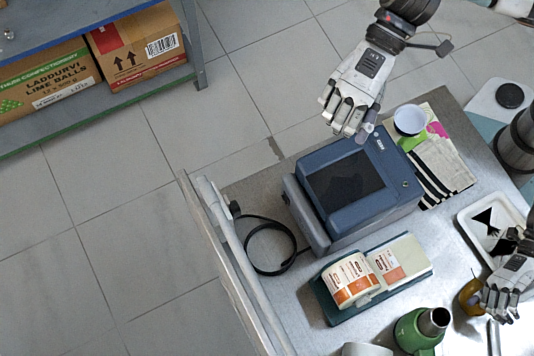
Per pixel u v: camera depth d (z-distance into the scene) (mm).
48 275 2251
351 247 1423
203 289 2242
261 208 1452
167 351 2166
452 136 1523
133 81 2340
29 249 2283
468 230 1419
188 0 2004
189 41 2597
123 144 2432
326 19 2644
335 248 1375
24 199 2349
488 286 1275
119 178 2383
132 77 2314
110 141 2436
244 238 1427
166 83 2368
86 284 2242
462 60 2585
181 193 2366
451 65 2576
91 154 2415
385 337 1355
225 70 2552
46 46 1880
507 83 2284
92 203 2347
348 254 1294
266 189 1469
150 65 2301
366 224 1312
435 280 1400
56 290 2233
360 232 1354
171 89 2518
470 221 1448
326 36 2617
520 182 1912
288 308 1374
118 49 2138
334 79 991
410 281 1378
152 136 2446
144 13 2178
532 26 1261
